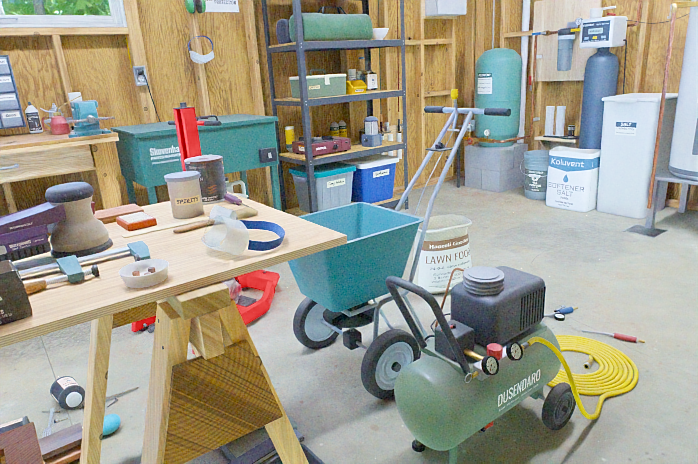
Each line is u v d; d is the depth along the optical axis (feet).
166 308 3.091
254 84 11.885
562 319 7.379
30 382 6.656
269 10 11.905
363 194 12.862
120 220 4.145
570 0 13.132
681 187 12.105
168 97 10.953
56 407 6.109
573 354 6.560
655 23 11.427
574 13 13.126
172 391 3.001
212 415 3.197
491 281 4.604
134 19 9.970
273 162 9.805
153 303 5.104
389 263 5.849
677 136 10.364
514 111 14.287
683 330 6.963
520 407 5.628
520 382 4.828
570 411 5.305
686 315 7.347
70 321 2.636
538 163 13.329
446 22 15.296
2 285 2.538
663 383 5.886
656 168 11.467
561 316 7.438
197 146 7.282
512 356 4.349
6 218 3.354
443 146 6.601
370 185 12.807
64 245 3.469
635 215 11.670
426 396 4.444
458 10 14.414
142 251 3.341
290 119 12.853
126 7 9.842
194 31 10.704
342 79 11.687
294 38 10.989
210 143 8.971
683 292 8.042
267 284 8.580
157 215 4.461
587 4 12.815
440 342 4.668
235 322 3.192
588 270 9.067
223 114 11.771
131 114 10.579
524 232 11.218
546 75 14.133
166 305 3.131
